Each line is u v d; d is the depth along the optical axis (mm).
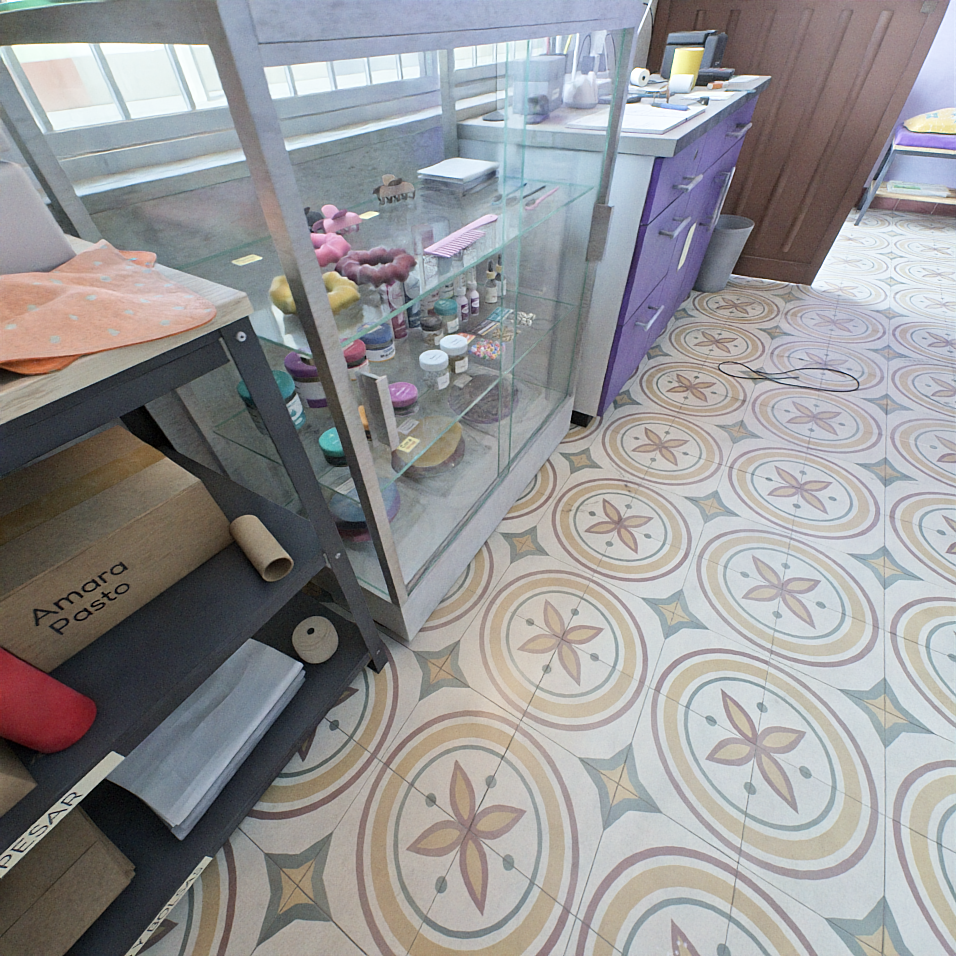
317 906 728
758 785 826
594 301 1245
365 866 757
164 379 385
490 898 727
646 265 1210
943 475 1359
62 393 325
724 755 858
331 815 805
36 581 481
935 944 685
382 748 873
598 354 1336
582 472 1399
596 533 1228
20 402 308
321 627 851
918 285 2260
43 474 586
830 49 1794
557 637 1020
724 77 1472
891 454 1427
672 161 1048
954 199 2651
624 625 1039
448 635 1027
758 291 2274
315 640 834
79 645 545
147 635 560
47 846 672
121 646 551
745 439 1492
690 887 734
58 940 602
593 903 722
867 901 721
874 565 1146
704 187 1475
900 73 1746
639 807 805
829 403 1618
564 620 1048
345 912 721
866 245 2645
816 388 1676
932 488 1324
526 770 843
